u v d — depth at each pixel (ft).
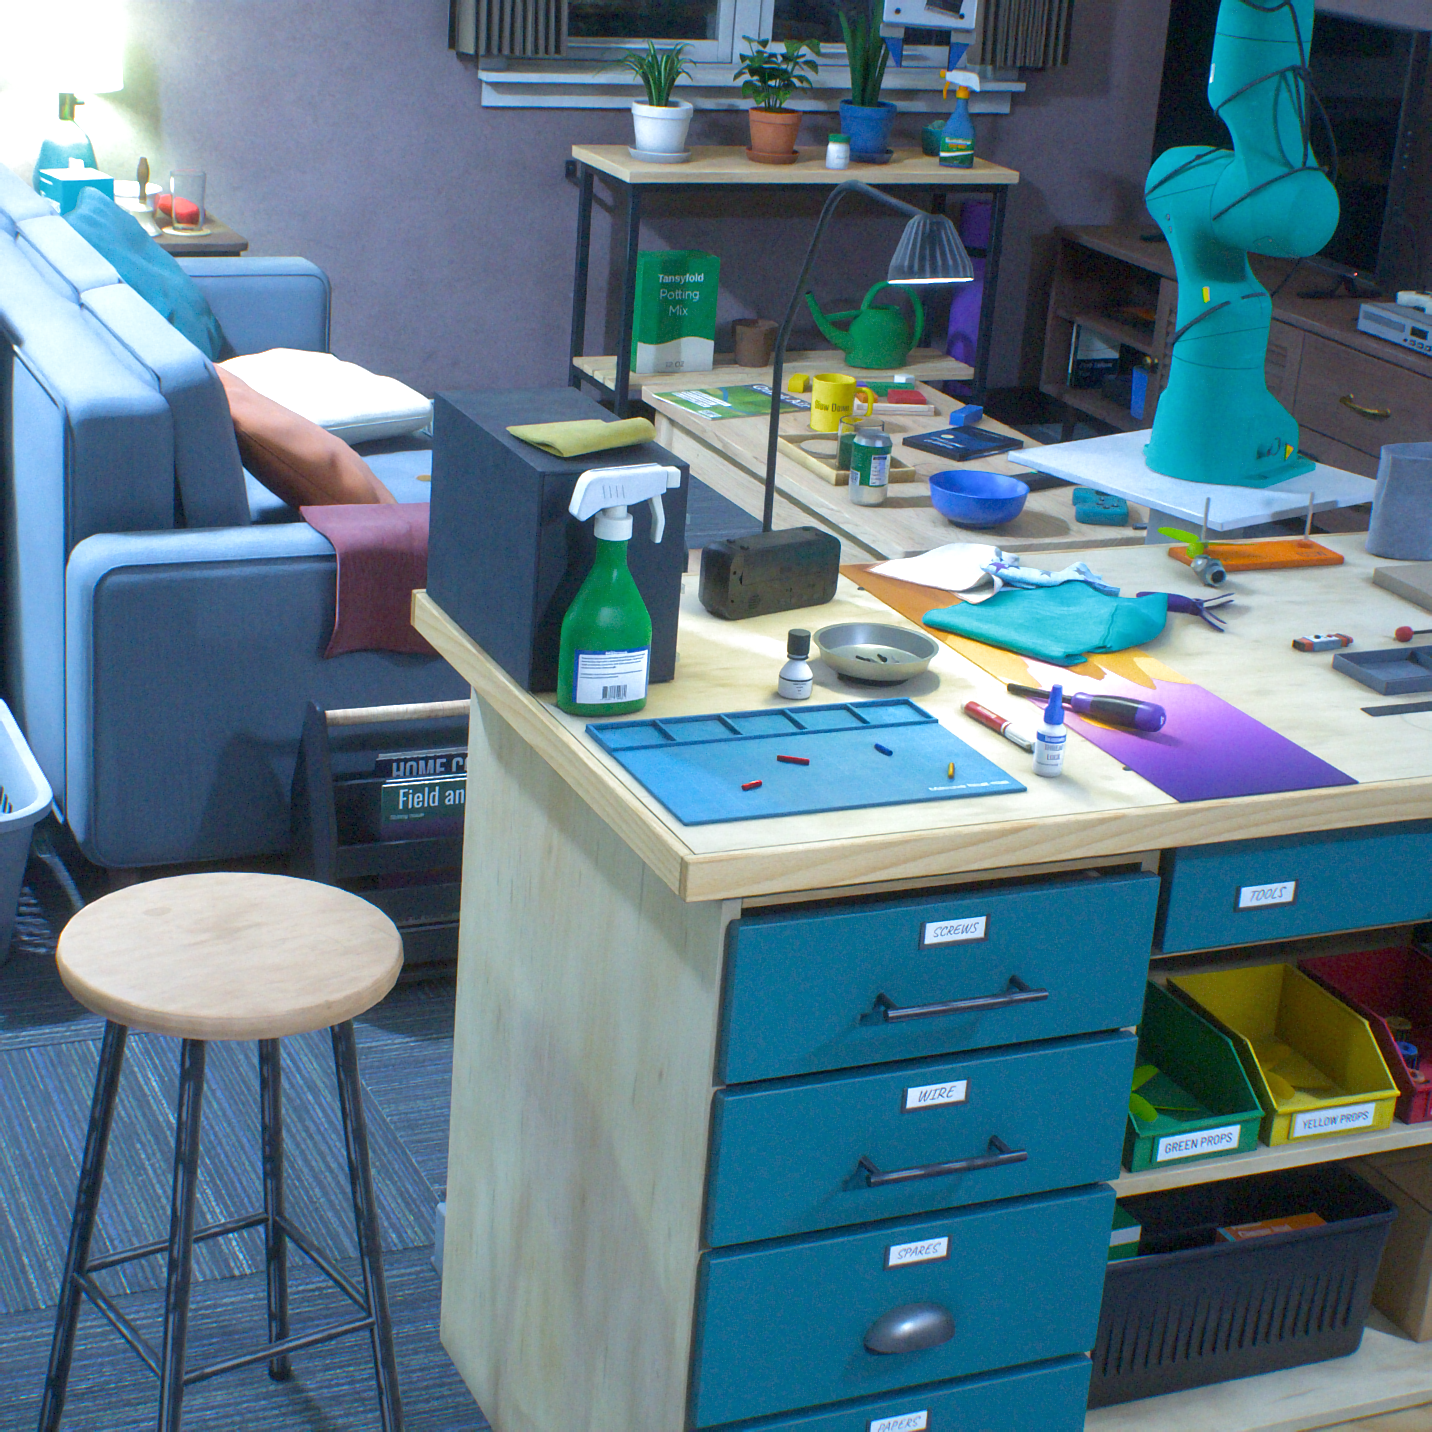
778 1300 7.719
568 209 21.289
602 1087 8.166
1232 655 8.964
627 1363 8.139
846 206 22.265
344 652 12.348
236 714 12.287
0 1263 10.101
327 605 12.296
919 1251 7.869
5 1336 9.664
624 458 8.088
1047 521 15.155
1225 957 9.777
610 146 20.902
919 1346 7.889
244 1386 9.487
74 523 12.227
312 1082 11.583
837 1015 7.464
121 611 11.918
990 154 22.645
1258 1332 8.973
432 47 20.413
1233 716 8.377
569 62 21.166
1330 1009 8.879
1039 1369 8.241
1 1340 9.639
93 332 13.242
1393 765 8.089
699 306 20.944
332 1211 10.616
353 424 15.589
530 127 20.937
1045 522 15.132
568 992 8.374
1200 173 10.603
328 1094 11.494
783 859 7.150
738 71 20.524
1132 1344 8.767
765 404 17.181
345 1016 8.054
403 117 20.503
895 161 21.254
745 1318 7.692
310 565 12.228
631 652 7.938
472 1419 9.403
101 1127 8.594
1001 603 9.221
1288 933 8.040
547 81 20.661
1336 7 21.298
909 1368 8.008
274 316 17.993
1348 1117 8.539
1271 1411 8.889
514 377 21.580
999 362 23.360
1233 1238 9.053
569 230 21.351
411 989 12.481
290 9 19.887
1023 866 7.629
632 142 21.318
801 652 8.204
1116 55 22.816
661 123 20.198
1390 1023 9.184
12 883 12.143
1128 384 22.354
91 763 12.147
